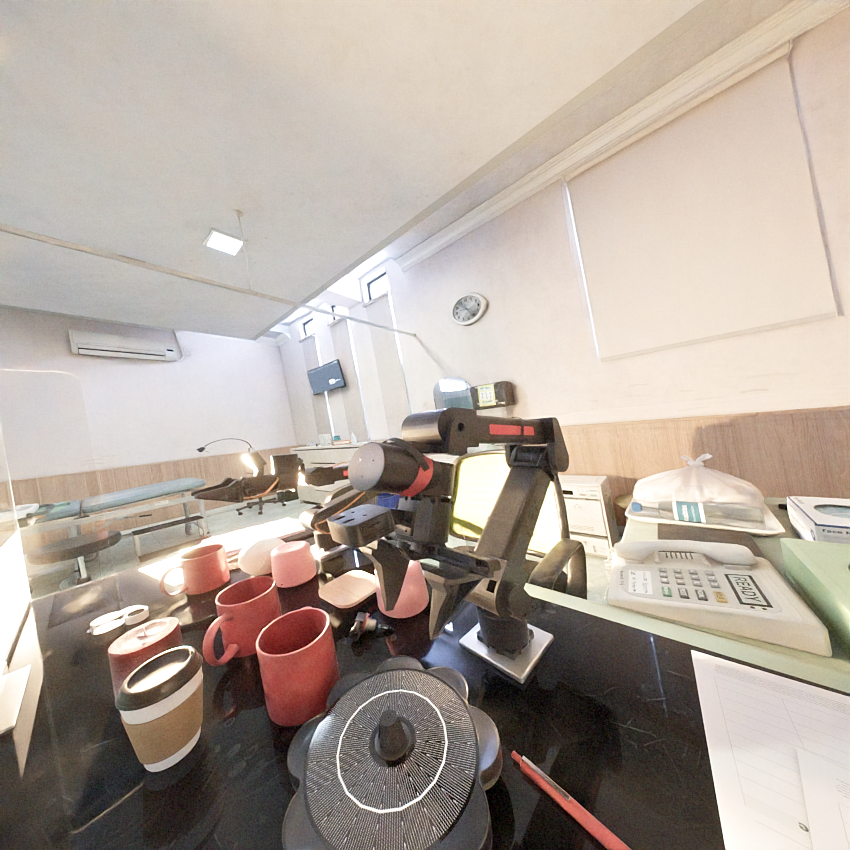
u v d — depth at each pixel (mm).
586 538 1682
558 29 1047
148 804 246
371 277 3179
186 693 282
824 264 1274
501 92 1231
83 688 379
